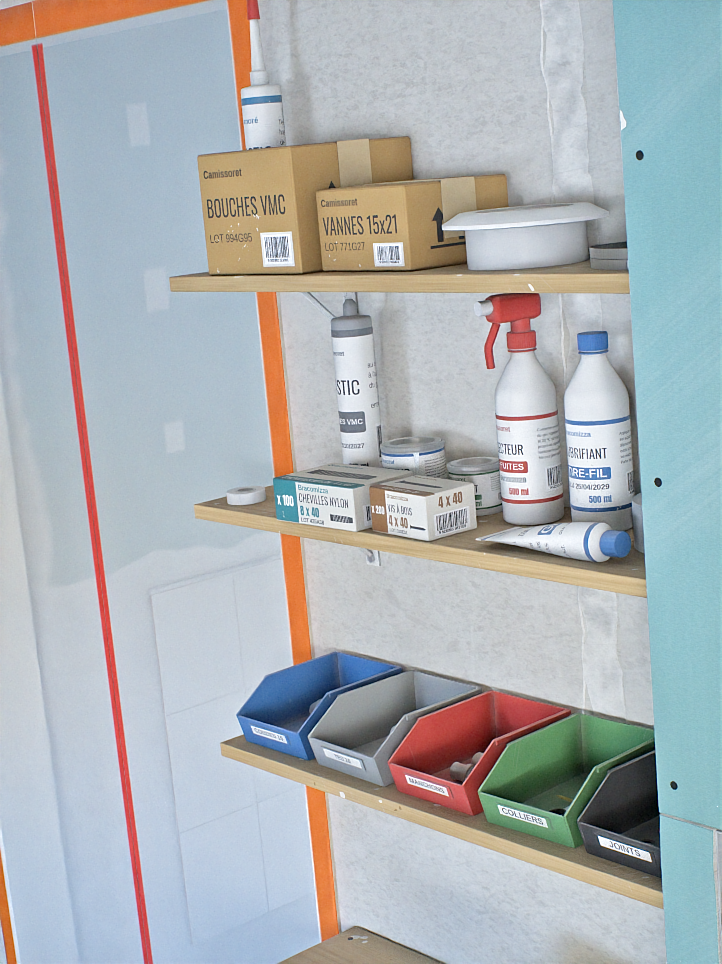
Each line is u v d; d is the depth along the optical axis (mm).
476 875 2096
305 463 2194
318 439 2164
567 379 1820
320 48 2015
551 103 1761
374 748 2030
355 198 1766
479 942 2117
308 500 1869
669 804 1454
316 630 2247
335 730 2015
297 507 1885
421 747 1914
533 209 1634
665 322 1355
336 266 1813
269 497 2053
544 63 1759
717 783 1408
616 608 1831
